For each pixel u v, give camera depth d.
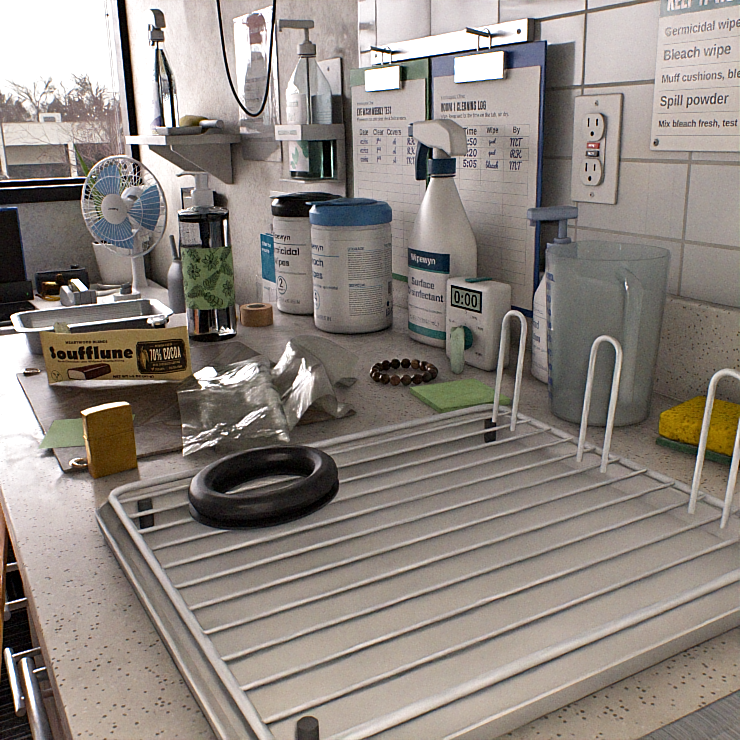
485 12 1.025
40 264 2.563
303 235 1.201
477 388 0.858
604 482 0.570
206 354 1.021
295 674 0.419
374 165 1.278
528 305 1.002
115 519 0.588
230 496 0.517
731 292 0.774
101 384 0.909
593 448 0.630
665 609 0.425
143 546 0.497
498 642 0.441
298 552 0.488
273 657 0.433
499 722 0.368
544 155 0.971
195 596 0.491
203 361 0.990
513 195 0.995
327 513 0.593
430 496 0.616
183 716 0.397
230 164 1.904
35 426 0.795
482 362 0.934
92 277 2.647
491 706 0.393
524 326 0.651
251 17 1.671
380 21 1.243
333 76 1.395
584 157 0.908
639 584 0.493
